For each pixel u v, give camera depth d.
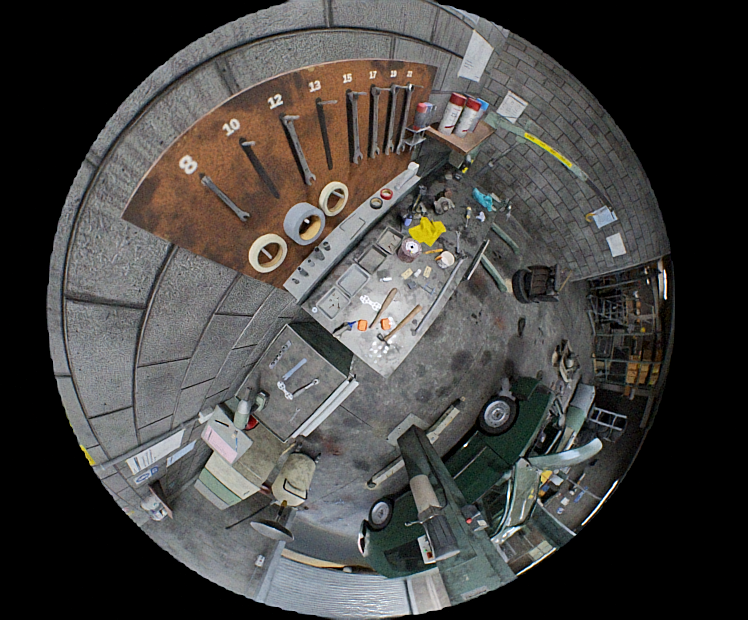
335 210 0.441
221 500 0.626
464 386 1.660
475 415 1.611
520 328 1.734
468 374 1.676
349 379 0.954
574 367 1.338
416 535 0.578
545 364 1.669
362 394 1.654
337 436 1.591
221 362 0.501
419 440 1.274
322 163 0.287
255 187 0.213
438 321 1.742
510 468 0.652
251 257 0.313
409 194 0.929
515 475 0.568
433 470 0.841
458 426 1.598
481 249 0.935
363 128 0.262
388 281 0.848
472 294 1.778
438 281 0.867
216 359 0.459
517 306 1.769
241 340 0.560
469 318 1.747
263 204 0.258
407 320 0.820
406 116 0.275
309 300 0.851
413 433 1.455
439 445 1.569
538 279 1.393
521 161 1.069
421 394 1.654
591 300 1.667
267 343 0.832
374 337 0.834
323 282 0.861
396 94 0.184
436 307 0.852
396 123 0.303
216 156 0.113
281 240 0.355
